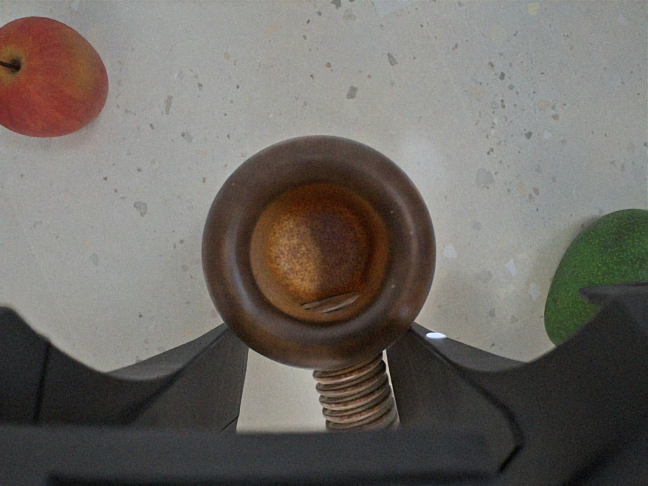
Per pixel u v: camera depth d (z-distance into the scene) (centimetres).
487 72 28.1
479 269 28.5
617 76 28.6
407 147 27.9
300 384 28.1
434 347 9.7
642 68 28.7
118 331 27.4
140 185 27.1
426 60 27.8
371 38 27.6
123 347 27.4
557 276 26.1
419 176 28.0
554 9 28.2
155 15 26.8
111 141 26.9
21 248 26.8
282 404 28.1
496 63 28.1
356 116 27.7
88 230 27.0
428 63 27.8
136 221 27.2
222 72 27.1
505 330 28.7
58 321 27.1
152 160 27.1
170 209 27.3
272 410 28.1
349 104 27.6
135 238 27.2
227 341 11.7
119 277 27.2
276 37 27.2
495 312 28.6
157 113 27.0
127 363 27.5
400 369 12.6
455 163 28.1
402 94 27.8
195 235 27.4
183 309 27.5
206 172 27.3
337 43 27.5
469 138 28.1
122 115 26.9
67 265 27.0
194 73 27.0
